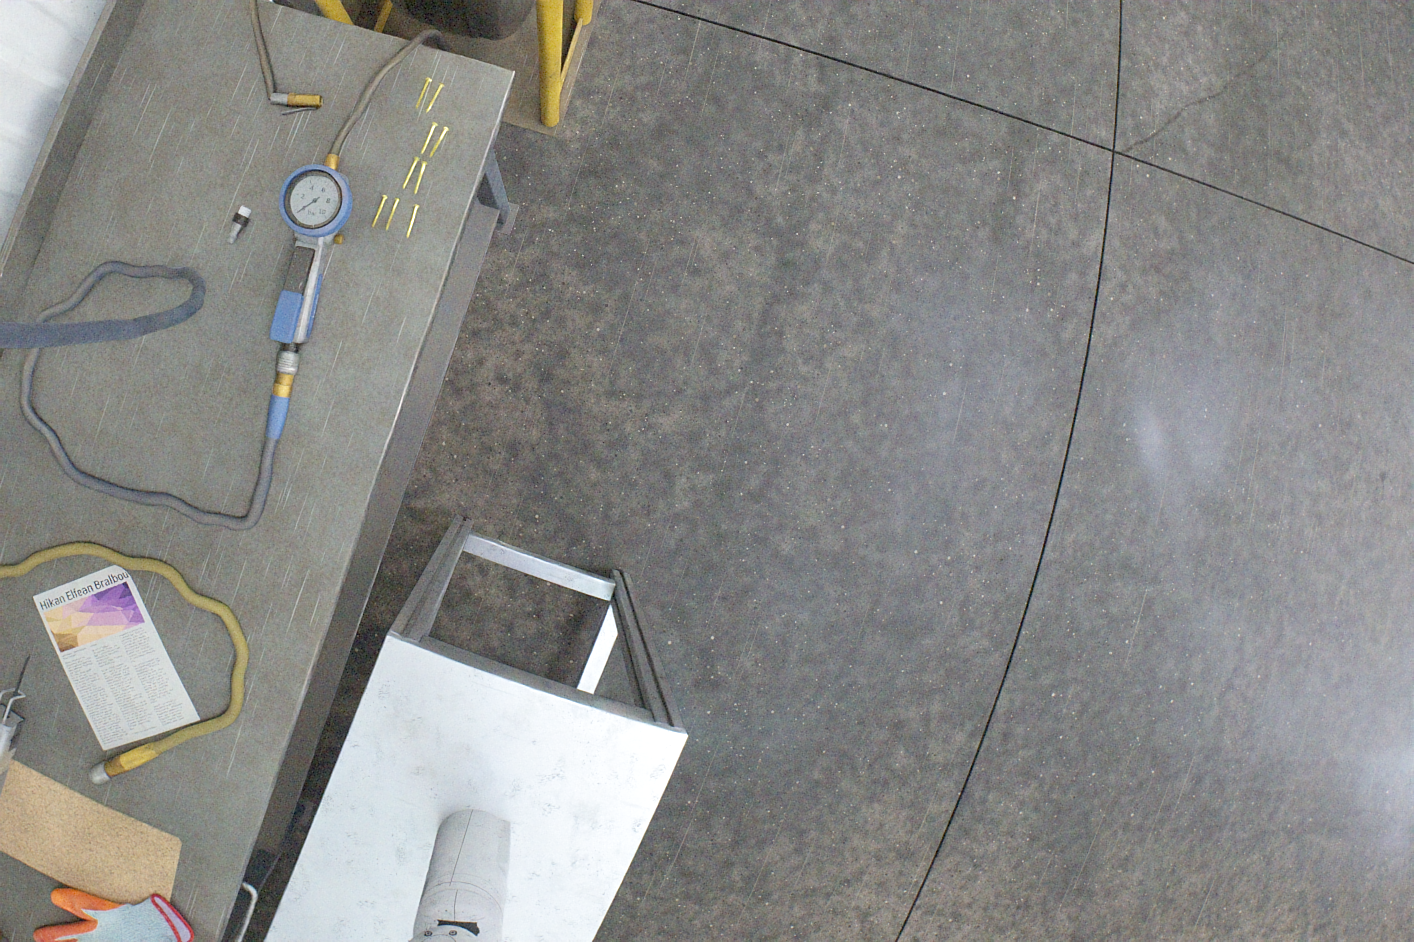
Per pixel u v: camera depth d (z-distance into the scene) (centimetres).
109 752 74.7
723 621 151.5
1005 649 143.3
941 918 124.3
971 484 155.2
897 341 165.8
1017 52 182.7
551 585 156.2
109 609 79.9
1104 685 137.5
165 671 77.7
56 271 92.0
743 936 128.0
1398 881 104.5
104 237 92.9
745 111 182.9
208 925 67.7
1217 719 130.2
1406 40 174.9
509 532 160.0
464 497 162.7
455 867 67.0
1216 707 131.2
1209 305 160.7
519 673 87.7
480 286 175.5
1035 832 128.4
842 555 153.5
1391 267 156.9
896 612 148.6
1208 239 165.3
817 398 163.7
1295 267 160.6
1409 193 161.9
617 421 165.5
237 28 99.5
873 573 151.7
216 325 89.1
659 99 185.0
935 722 140.1
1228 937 109.8
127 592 80.5
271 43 98.6
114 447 85.6
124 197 94.1
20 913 67.7
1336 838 113.0
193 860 70.5
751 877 132.7
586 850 77.0
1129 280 164.6
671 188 179.0
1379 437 144.5
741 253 173.9
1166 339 159.6
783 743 142.1
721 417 164.2
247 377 87.3
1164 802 125.7
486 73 95.7
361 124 94.9
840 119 180.9
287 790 126.8
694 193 178.3
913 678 143.8
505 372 169.9
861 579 151.6
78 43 99.2
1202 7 182.7
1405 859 106.2
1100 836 125.5
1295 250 161.8
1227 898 113.7
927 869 128.9
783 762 140.8
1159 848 121.9
